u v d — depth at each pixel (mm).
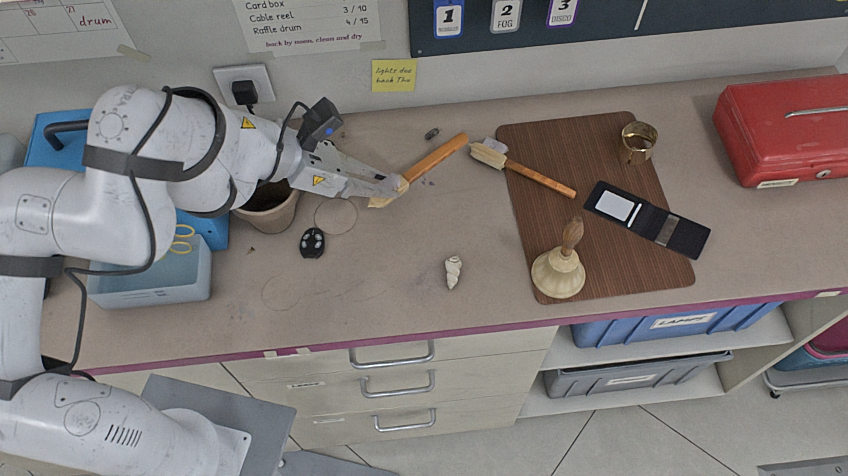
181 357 924
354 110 1136
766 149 978
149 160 547
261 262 997
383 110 1143
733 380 1617
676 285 955
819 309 1250
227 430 833
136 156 538
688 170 1062
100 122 543
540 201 1035
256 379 1103
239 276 986
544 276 946
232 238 1020
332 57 1020
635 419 1748
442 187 1058
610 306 946
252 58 1003
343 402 1289
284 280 981
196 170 645
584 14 981
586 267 974
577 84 1138
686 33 1056
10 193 558
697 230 991
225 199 729
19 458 1411
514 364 1184
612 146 1086
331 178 862
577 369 1684
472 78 1096
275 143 793
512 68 1085
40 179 564
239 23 942
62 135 850
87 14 900
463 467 1698
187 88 661
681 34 1057
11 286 582
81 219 548
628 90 1151
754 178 1009
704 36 1066
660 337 1332
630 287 956
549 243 996
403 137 1112
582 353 1338
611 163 1068
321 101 822
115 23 918
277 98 1089
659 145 1089
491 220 1024
